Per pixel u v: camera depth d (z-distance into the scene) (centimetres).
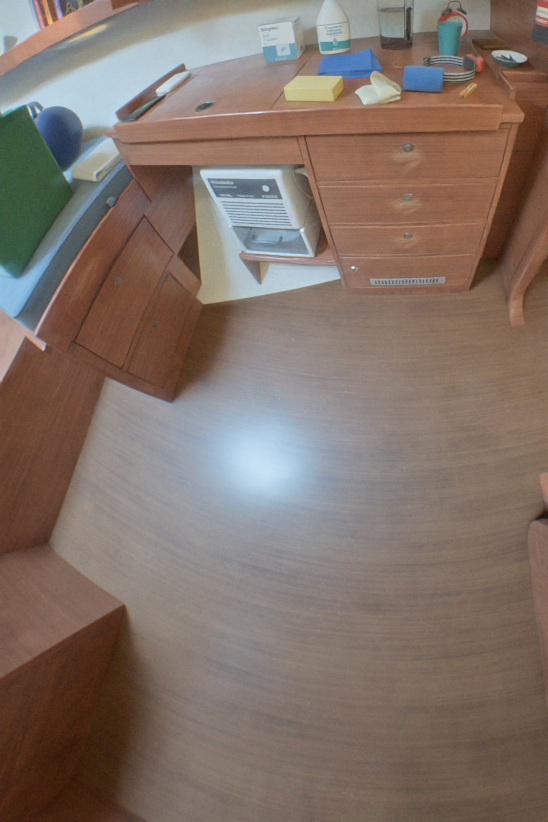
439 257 85.9
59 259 36.8
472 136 59.4
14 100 57.1
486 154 62.3
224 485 40.0
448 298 100.0
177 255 83.7
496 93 62.7
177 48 87.2
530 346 81.3
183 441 48.1
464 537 32.1
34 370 28.3
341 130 56.8
